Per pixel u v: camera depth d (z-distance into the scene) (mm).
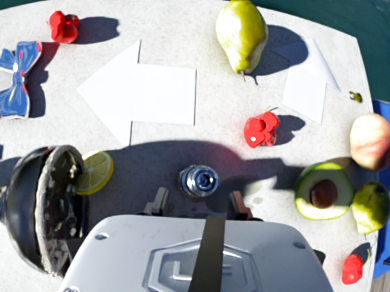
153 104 293
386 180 507
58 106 273
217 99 309
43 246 153
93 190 237
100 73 285
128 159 283
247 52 273
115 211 274
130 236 103
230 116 310
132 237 102
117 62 290
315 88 340
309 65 343
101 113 281
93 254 89
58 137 270
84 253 89
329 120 341
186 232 108
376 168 292
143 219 118
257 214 304
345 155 341
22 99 251
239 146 308
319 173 276
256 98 320
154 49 301
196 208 291
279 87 329
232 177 303
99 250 92
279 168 316
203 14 320
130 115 287
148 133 290
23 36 270
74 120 275
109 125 281
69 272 78
